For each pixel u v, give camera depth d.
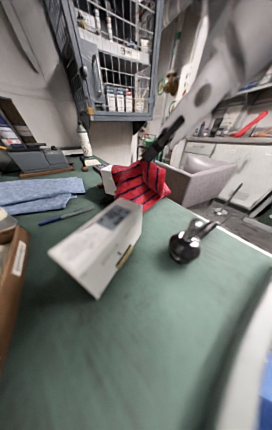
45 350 0.137
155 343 0.136
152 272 0.192
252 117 1.679
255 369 0.116
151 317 0.151
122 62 0.851
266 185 1.381
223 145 1.544
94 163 0.714
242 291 0.175
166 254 0.217
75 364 0.129
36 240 0.250
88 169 0.627
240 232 1.395
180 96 1.751
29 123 0.883
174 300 0.164
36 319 0.155
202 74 0.165
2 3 0.673
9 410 0.119
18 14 0.721
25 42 0.728
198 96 0.178
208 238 0.247
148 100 0.951
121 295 0.168
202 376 0.124
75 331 0.144
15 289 0.170
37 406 0.118
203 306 0.160
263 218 1.459
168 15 1.717
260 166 1.363
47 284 0.183
